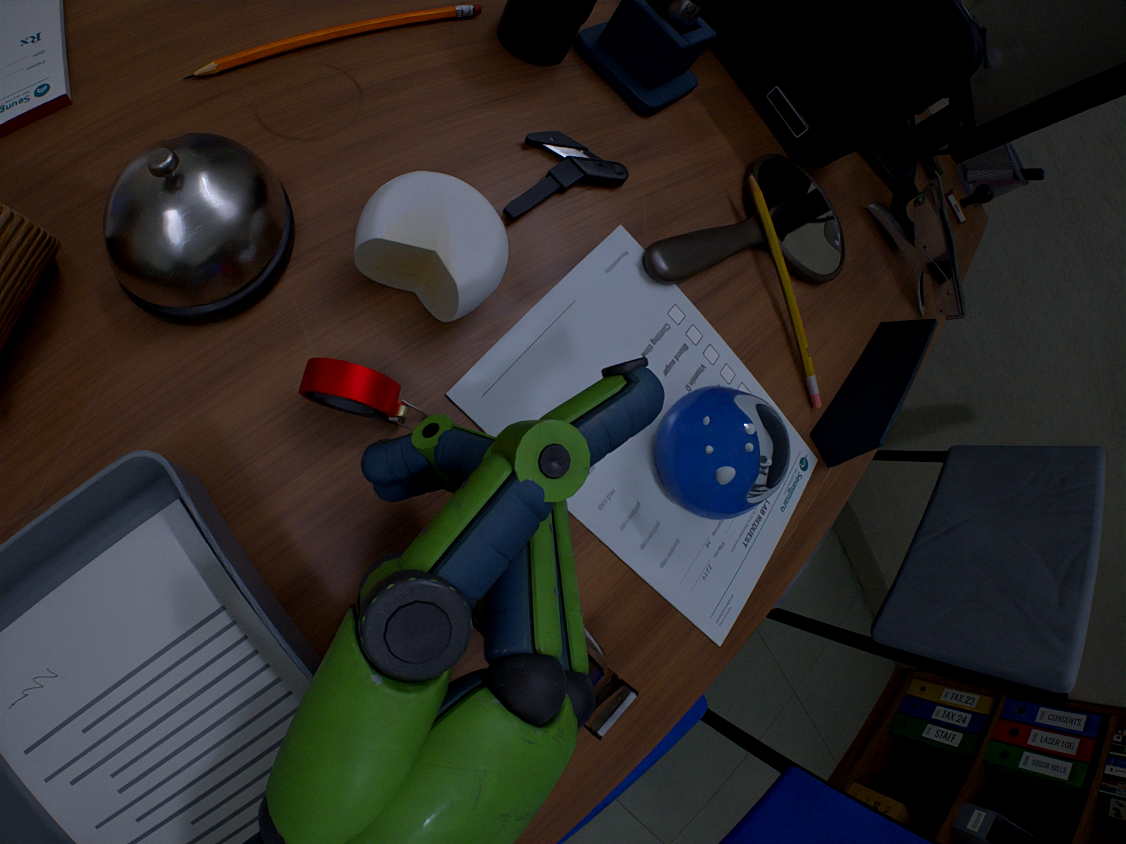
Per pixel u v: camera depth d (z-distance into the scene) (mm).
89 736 119
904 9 210
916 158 428
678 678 233
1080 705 804
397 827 64
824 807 371
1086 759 680
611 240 256
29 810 96
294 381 183
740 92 343
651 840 970
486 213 185
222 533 144
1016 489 520
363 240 164
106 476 119
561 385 230
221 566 156
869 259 378
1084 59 167
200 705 142
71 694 119
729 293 289
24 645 114
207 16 180
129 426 152
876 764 1230
